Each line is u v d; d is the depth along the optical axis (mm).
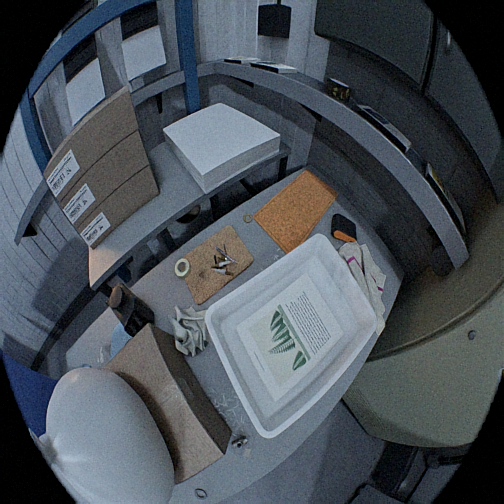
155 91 709
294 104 849
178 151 802
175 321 445
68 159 290
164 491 118
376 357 562
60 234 732
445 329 234
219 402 401
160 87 713
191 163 706
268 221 666
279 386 409
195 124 879
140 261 1199
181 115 1088
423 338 322
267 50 731
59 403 68
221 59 904
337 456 850
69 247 865
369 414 715
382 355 533
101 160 423
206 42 765
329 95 487
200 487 263
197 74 807
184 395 287
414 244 583
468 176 193
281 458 327
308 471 815
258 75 643
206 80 1000
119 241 615
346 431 951
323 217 694
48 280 725
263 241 631
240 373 431
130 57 456
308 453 898
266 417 380
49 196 510
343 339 479
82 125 282
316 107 521
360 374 689
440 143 279
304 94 528
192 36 579
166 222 674
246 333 471
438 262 353
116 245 606
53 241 685
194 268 573
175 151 847
